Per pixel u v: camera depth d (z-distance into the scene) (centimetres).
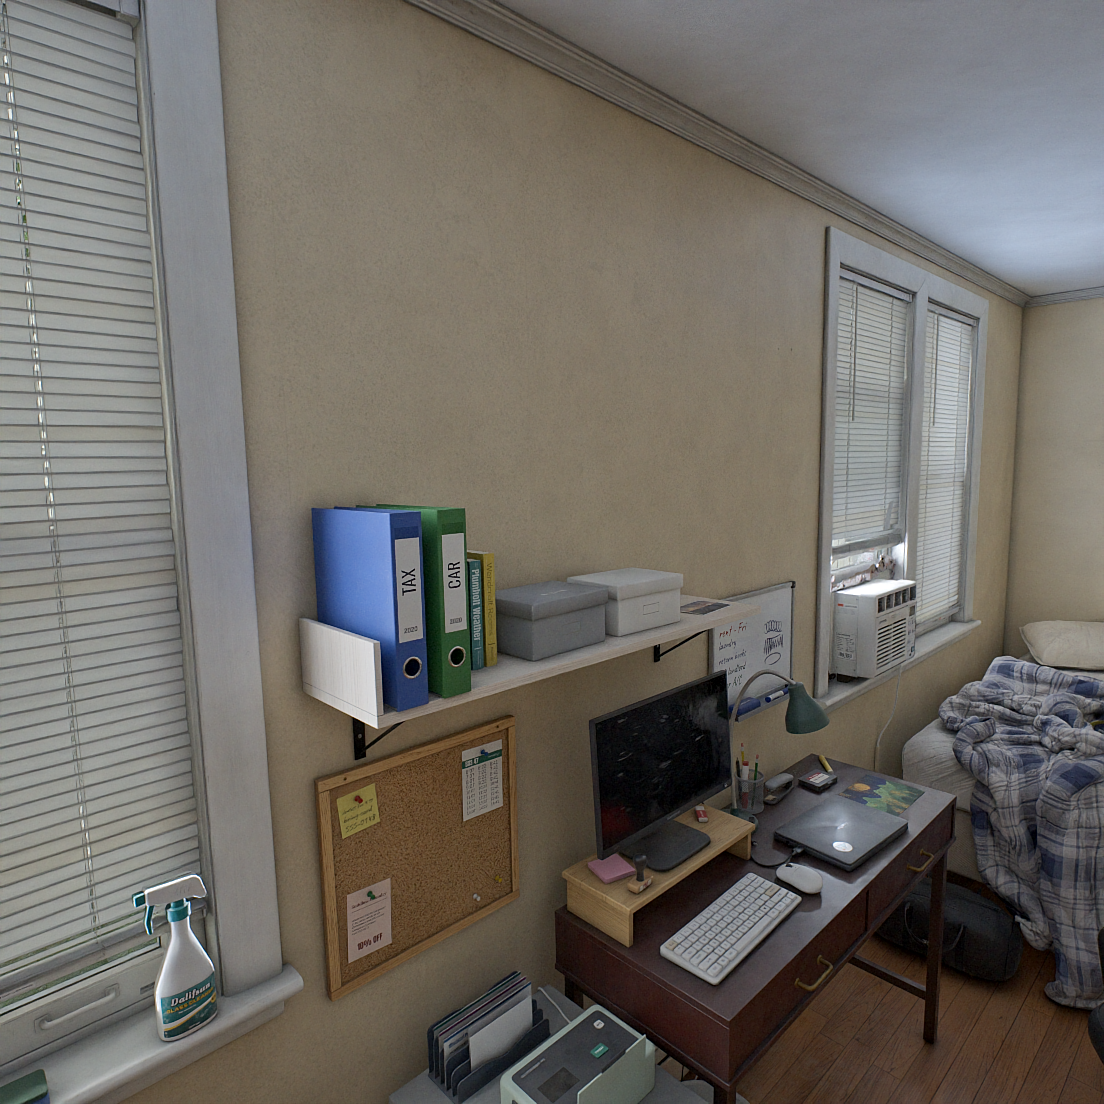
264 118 111.2
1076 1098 197.0
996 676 320.6
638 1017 143.0
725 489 207.6
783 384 225.9
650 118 172.0
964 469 360.2
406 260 130.2
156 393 106.0
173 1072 111.3
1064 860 231.0
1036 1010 228.9
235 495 110.7
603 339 167.6
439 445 138.3
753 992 133.2
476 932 154.3
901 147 200.5
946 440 338.8
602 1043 131.5
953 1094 199.3
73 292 97.9
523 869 162.6
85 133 97.4
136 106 101.0
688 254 187.5
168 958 107.1
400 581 104.7
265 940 119.4
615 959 146.2
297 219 116.0
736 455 210.3
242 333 111.4
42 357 96.1
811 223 230.6
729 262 200.6
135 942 108.7
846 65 157.8
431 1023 147.5
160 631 108.7
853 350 263.7
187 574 108.4
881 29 144.5
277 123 112.6
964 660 375.3
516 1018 139.0
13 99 91.8
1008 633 422.6
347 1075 134.6
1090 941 224.6
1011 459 407.5
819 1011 230.7
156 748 109.6
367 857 132.6
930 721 345.7
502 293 146.0
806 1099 198.9
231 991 116.5
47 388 96.7
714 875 171.1
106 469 102.3
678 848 164.0
